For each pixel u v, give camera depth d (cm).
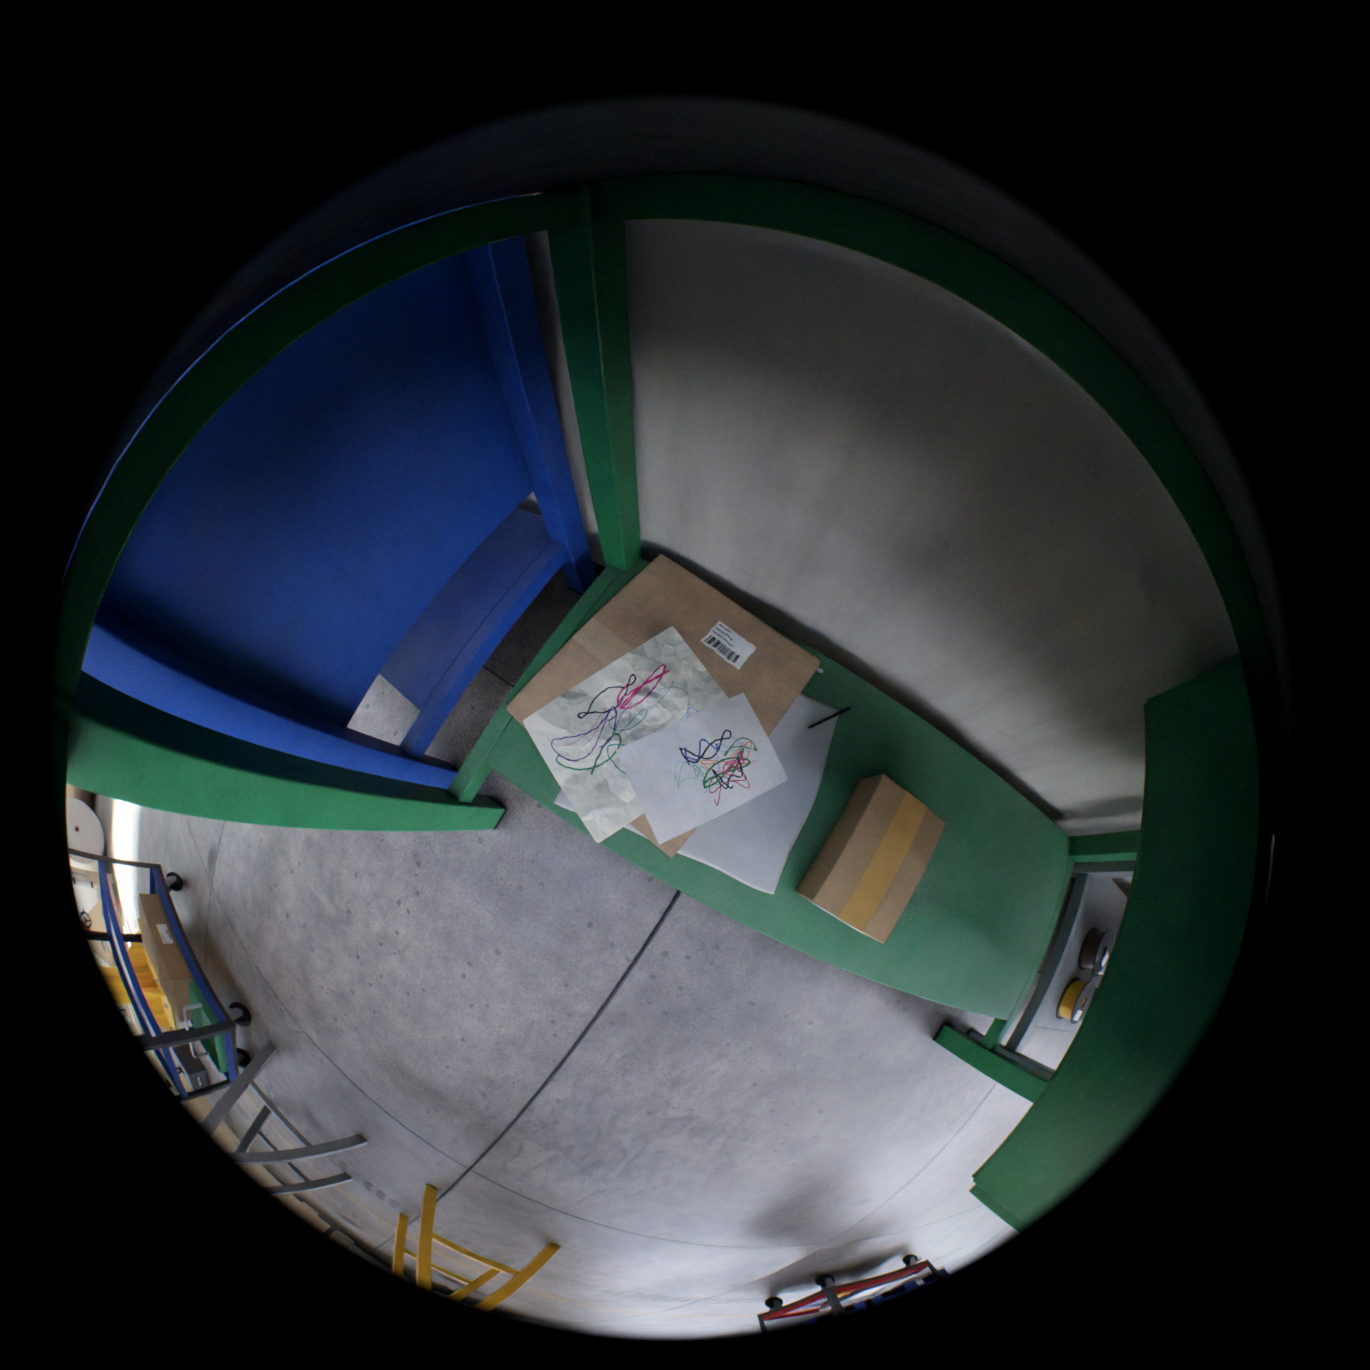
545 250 17.6
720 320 23.3
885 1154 40.8
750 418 33.6
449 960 58.3
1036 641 33.4
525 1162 41.5
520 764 52.4
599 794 51.2
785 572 54.5
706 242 14.8
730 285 19.0
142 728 5.8
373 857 63.0
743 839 50.3
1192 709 10.3
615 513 48.3
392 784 37.0
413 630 58.2
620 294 19.8
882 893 41.7
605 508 48.2
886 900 41.5
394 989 54.6
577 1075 52.3
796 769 53.2
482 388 30.5
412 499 33.1
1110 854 36.4
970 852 49.6
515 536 64.0
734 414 34.1
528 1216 31.3
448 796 49.2
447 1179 33.7
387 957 56.8
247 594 19.0
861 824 44.3
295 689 29.7
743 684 56.1
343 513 25.7
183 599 11.6
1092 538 18.2
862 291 14.3
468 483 39.3
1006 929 45.1
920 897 47.7
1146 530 11.6
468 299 18.8
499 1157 41.1
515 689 55.5
